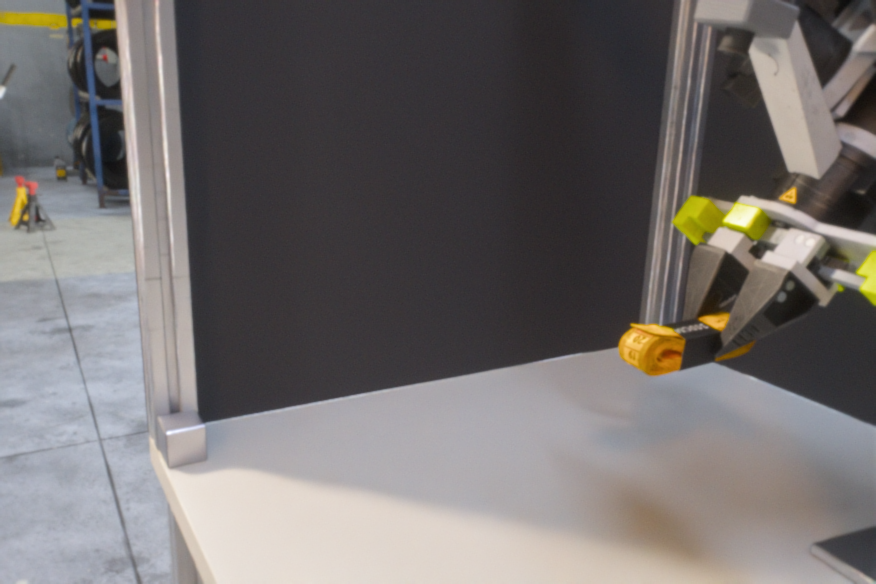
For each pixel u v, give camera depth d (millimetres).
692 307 482
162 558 1709
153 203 661
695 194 990
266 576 543
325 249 795
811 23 440
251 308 771
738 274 480
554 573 556
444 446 745
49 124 8446
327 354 827
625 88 940
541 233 931
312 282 797
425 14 785
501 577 550
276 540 586
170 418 704
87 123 6459
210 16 683
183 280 690
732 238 479
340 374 842
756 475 708
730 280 480
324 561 562
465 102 834
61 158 8587
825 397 866
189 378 716
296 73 734
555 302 971
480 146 857
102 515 1867
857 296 820
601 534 607
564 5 865
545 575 554
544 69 874
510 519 624
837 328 844
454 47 810
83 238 4954
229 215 736
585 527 616
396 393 868
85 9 5661
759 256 482
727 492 676
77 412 2426
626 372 954
